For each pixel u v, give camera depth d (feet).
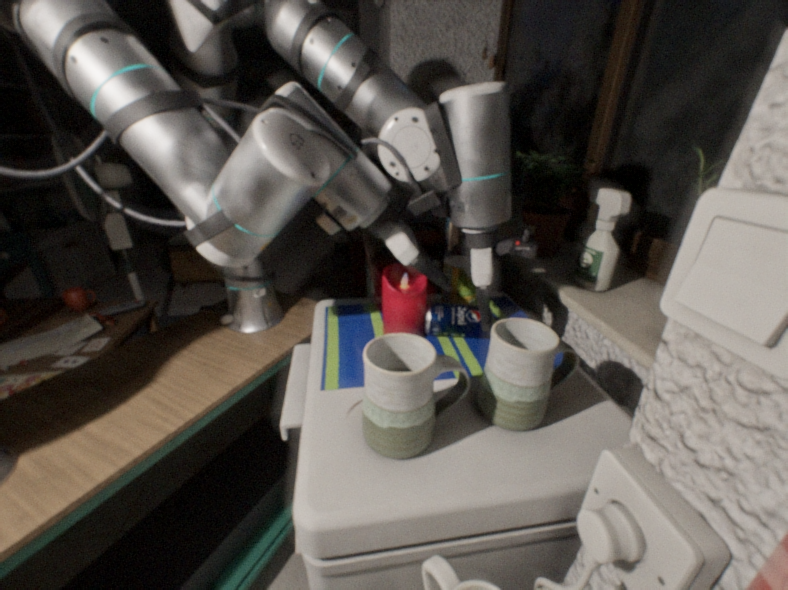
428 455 1.412
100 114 1.387
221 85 2.040
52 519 1.657
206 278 9.533
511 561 1.445
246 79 22.623
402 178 1.758
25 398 2.339
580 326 2.365
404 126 1.642
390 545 1.253
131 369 2.630
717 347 0.749
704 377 0.779
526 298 3.069
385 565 1.301
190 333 3.103
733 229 0.631
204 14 1.675
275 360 2.810
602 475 0.978
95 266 9.526
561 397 1.736
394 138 1.671
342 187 1.611
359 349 2.070
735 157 0.699
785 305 0.559
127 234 5.877
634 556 0.852
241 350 2.888
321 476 1.314
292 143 1.318
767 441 0.673
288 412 1.685
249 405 5.641
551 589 1.135
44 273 7.939
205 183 1.479
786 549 0.477
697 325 0.706
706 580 0.774
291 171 1.272
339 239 13.126
